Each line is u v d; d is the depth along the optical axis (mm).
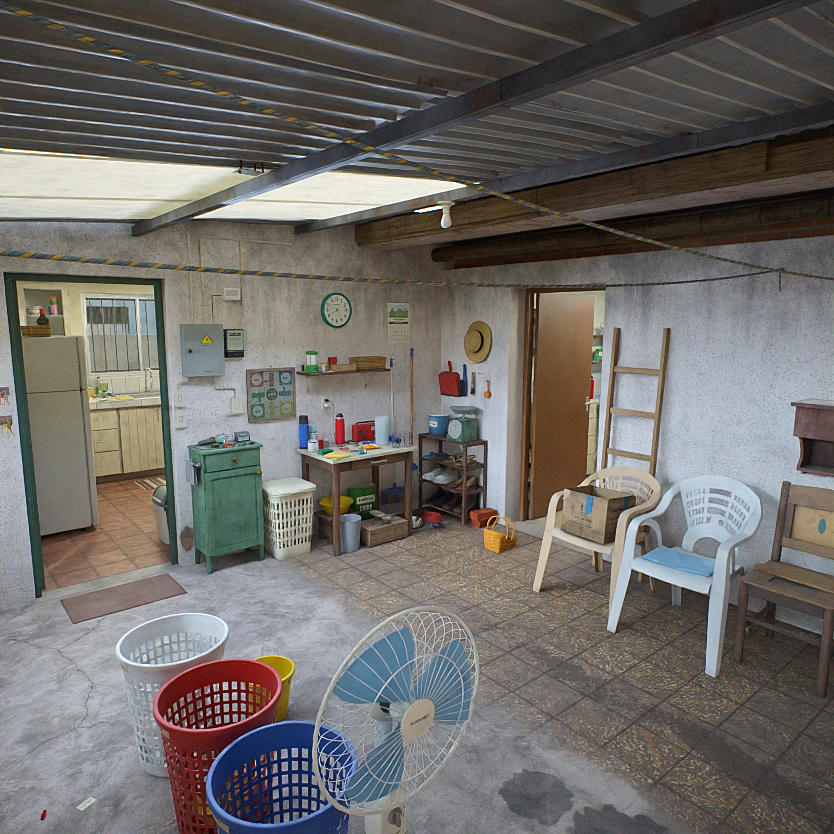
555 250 4834
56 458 4930
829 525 3202
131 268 3959
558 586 4108
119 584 4111
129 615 3681
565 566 4443
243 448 4293
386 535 4874
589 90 1810
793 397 3480
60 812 2209
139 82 1568
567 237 4339
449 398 5723
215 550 4265
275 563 4477
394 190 3341
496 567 4420
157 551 4700
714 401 3827
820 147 2467
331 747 1902
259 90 1687
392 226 4604
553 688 2966
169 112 1794
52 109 1697
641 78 1723
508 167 2984
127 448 6698
